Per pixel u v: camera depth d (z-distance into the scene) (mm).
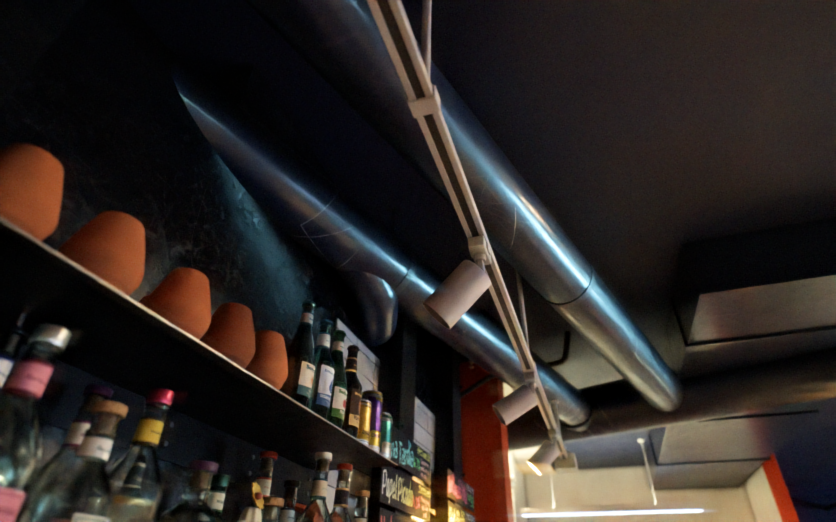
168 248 940
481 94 1412
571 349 2820
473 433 2735
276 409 868
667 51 1291
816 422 3837
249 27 1259
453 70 1350
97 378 752
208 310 696
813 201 1756
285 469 1164
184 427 896
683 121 1477
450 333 1842
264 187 1221
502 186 1233
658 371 2197
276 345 854
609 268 2132
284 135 1443
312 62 944
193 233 1011
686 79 1359
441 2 1197
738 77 1350
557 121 1486
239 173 1176
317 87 1404
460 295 882
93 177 811
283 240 1339
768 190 1714
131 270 578
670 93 1397
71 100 796
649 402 2516
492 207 1258
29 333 631
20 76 456
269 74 1372
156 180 940
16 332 568
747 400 2358
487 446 2669
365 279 1520
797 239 1826
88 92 829
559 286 1561
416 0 1194
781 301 1868
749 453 3723
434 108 693
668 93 1397
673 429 3253
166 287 672
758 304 1890
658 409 2565
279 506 815
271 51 1314
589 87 1386
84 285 530
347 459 1170
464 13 1218
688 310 2060
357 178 1705
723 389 2402
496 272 1039
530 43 1280
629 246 1998
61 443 690
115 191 847
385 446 1204
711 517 4723
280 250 1316
